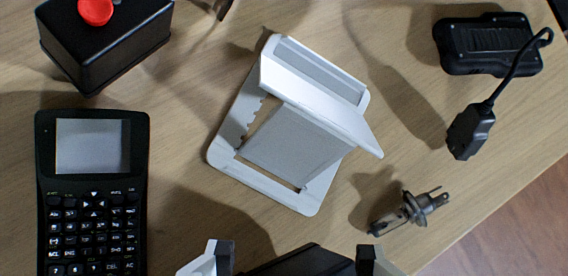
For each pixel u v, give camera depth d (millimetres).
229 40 497
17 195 423
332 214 518
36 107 433
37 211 408
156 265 455
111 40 338
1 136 422
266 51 503
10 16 433
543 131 623
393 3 565
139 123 440
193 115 478
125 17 342
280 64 507
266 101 504
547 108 628
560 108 635
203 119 481
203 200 474
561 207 1685
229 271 284
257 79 498
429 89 571
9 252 417
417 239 549
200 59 485
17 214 421
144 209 435
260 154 476
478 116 510
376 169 539
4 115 424
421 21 576
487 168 589
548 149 623
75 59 331
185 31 483
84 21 333
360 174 532
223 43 494
